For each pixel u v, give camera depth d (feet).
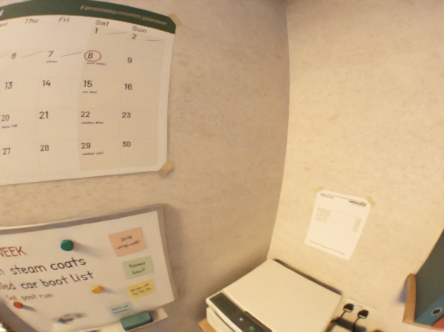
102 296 0.913
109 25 0.677
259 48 1.539
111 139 0.906
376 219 1.344
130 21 0.746
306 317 1.152
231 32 1.267
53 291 0.646
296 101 2.001
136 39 0.821
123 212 0.994
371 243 1.362
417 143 0.978
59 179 0.736
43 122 0.622
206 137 1.361
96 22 0.617
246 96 1.555
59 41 0.527
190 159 1.307
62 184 0.754
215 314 1.526
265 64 1.647
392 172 1.212
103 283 0.922
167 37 0.943
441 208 0.771
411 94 0.930
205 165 1.412
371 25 0.974
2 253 0.426
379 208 1.324
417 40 0.648
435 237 0.775
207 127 1.347
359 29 1.104
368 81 1.253
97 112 0.816
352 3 0.992
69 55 0.604
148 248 1.151
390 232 1.202
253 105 1.643
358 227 1.504
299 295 1.491
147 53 0.900
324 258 1.830
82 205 0.848
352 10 1.045
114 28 0.705
